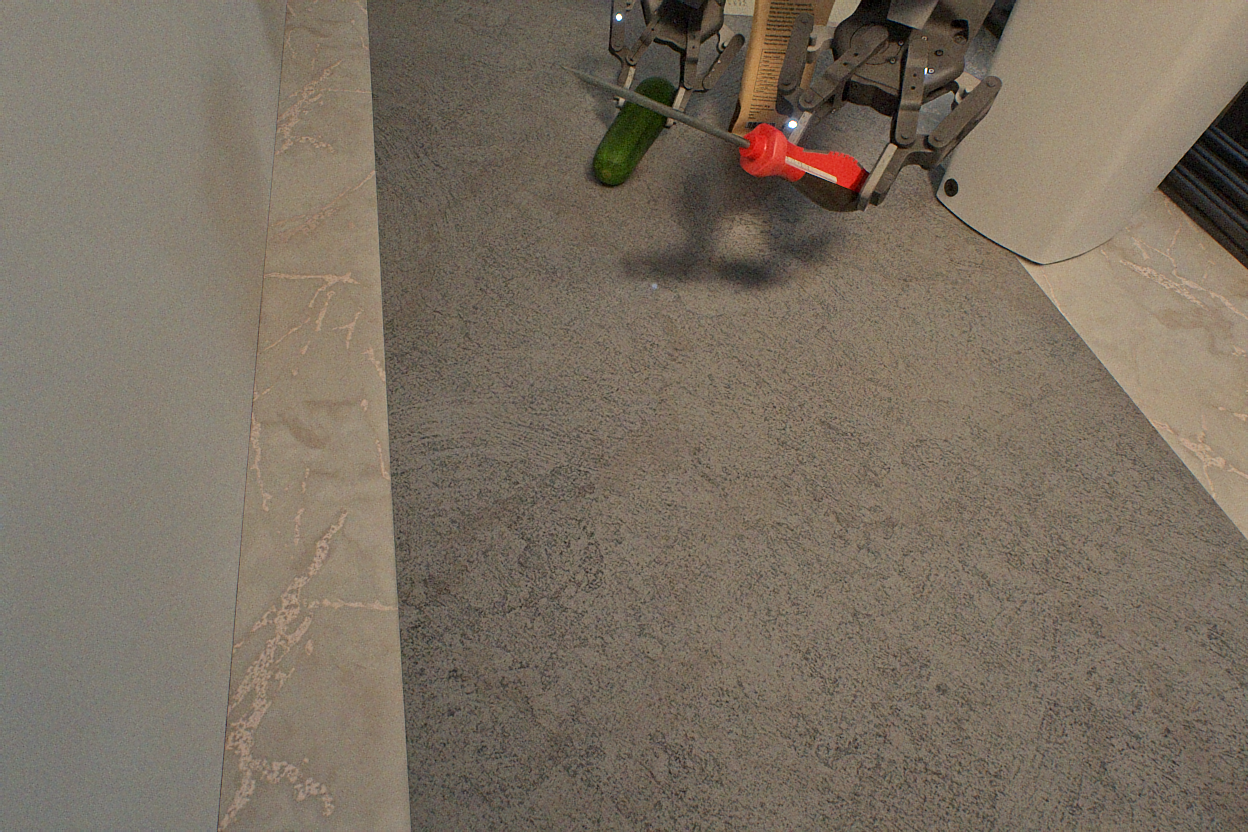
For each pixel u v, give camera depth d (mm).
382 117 793
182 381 430
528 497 518
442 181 730
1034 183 647
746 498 525
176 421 413
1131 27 537
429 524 502
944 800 412
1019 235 683
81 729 283
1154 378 614
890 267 680
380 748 418
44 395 291
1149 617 483
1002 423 575
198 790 374
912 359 612
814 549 503
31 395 282
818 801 409
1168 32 525
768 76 717
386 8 942
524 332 612
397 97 818
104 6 399
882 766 421
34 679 260
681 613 471
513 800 403
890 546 506
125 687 319
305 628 457
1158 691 454
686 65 724
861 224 717
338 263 656
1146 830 407
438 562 485
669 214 713
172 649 368
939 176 771
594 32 926
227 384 508
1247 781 425
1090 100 581
